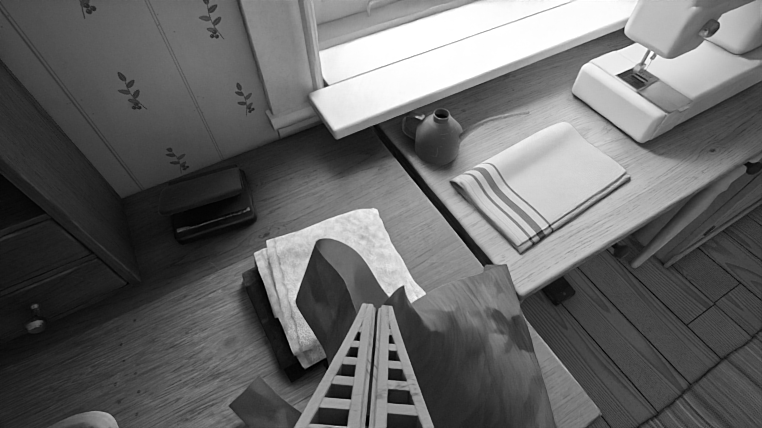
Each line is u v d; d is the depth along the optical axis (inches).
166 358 18.84
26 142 15.61
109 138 22.31
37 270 17.27
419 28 30.42
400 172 25.67
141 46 19.84
